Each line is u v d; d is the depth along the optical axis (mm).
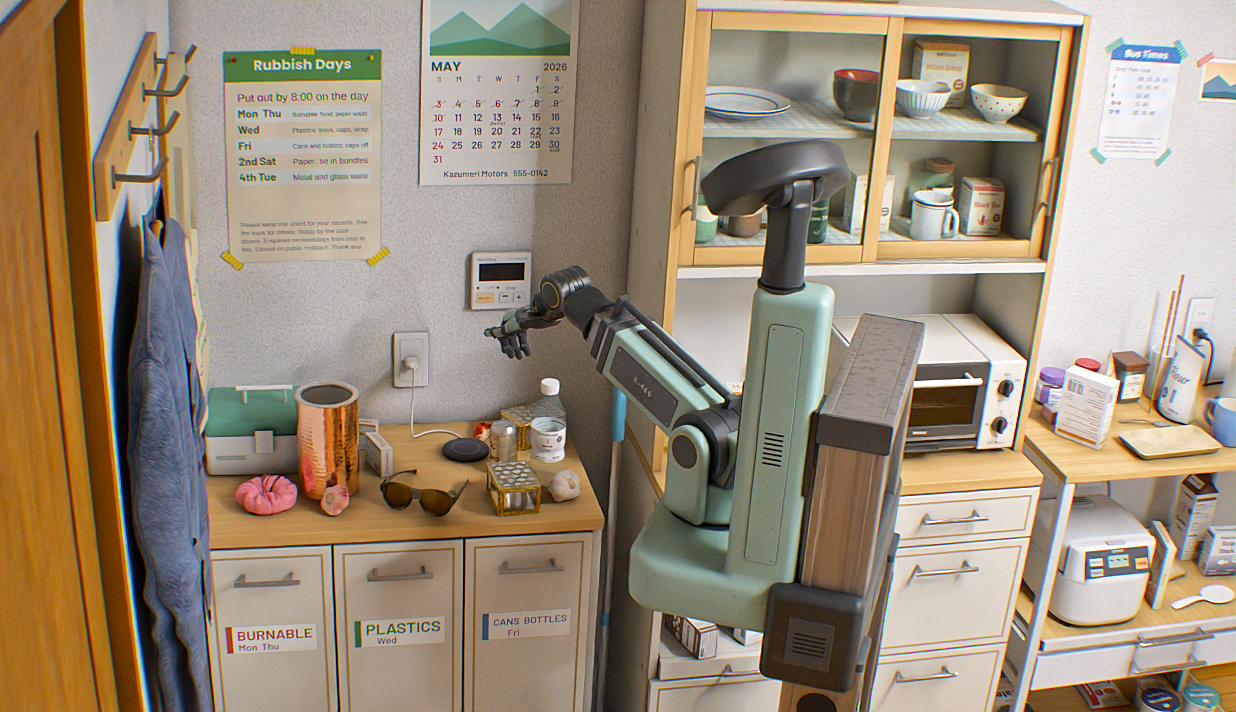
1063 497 2988
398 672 2807
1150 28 3069
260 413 2807
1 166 1120
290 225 2861
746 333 3146
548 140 2898
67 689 1363
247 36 2696
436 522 2710
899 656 3079
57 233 1407
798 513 2186
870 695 2691
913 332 2414
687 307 3093
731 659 2989
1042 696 3607
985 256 2882
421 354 3022
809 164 1999
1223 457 3077
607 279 3050
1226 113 3195
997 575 3046
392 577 2680
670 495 2403
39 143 1309
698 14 2546
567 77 2854
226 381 2966
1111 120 3139
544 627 2832
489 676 2854
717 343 3142
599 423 3181
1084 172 3179
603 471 3231
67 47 1403
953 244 2856
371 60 2763
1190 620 3244
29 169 1273
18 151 1196
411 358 3012
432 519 2719
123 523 1751
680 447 2352
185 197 2210
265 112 2761
